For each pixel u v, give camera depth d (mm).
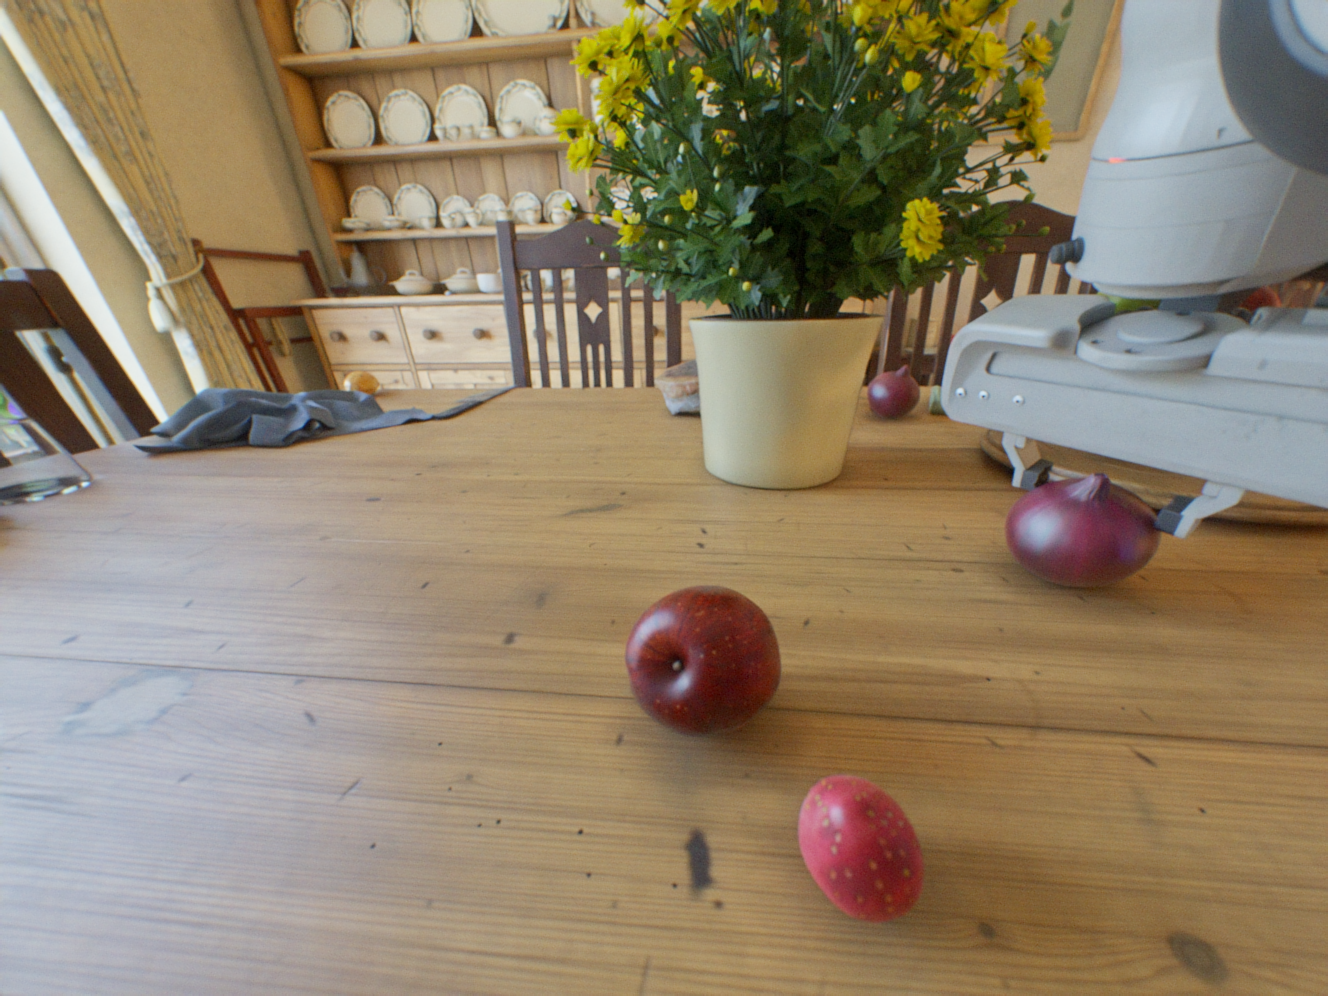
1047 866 160
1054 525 285
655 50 380
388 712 227
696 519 415
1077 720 214
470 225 2355
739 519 413
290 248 2360
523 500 463
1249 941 141
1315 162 109
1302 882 154
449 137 2153
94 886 162
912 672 243
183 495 497
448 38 1996
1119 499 276
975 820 175
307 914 153
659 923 148
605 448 616
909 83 248
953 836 170
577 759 202
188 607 311
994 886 155
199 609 308
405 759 204
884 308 2362
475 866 165
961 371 305
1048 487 303
